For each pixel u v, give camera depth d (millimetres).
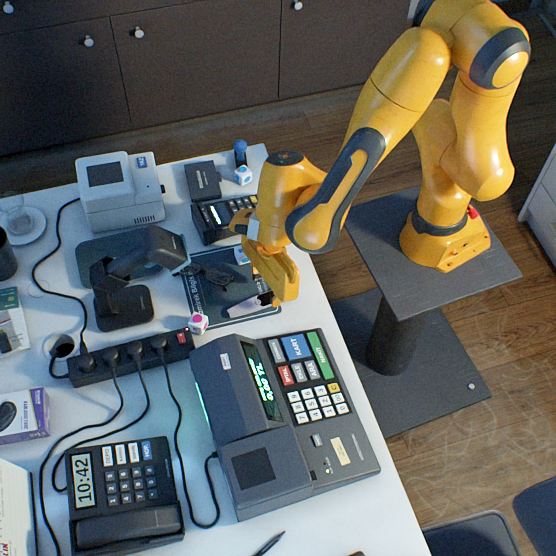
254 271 1530
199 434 1376
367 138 1170
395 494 1329
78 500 1241
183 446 1362
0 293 1512
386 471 1351
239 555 1261
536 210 2485
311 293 1554
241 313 1507
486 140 1359
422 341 2324
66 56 2335
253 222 1376
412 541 1285
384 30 2674
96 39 2317
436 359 2292
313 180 1321
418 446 2149
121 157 1573
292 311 1528
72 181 2636
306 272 1582
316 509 1309
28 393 1359
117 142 2746
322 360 1423
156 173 1577
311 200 1237
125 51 2391
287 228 1277
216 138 2776
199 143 2759
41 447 1350
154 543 1236
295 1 2429
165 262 1351
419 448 2146
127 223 1608
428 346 2316
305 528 1290
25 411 1340
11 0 2116
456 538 1560
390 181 2695
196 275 1566
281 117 2849
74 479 1259
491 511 1607
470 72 1142
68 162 2684
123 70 2453
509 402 2236
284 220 1361
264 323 1510
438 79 1144
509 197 2675
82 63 2377
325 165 2724
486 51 1106
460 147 1382
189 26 2388
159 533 1222
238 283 1559
